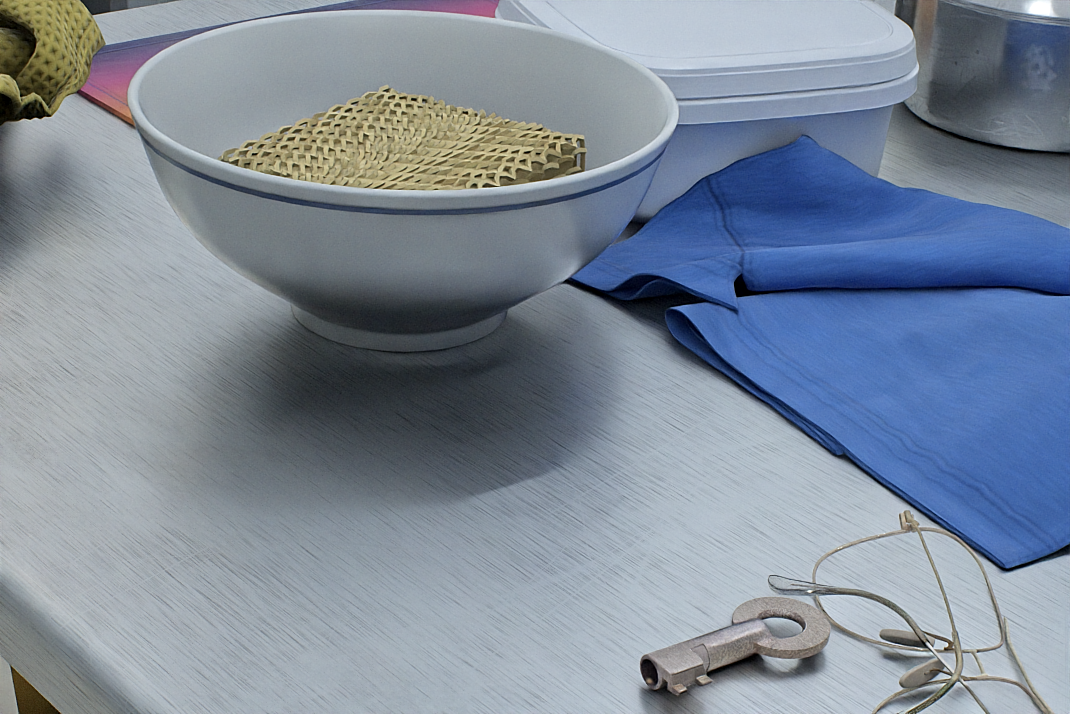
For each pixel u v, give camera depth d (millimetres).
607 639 638
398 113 833
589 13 915
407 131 820
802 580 671
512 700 610
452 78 875
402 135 816
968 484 719
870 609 659
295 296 761
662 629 644
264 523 686
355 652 627
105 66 1033
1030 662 638
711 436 749
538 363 791
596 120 845
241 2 1134
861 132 911
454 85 875
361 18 871
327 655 625
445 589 658
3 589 652
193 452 723
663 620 648
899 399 767
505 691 613
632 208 773
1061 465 711
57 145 951
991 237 838
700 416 761
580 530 691
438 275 735
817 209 899
